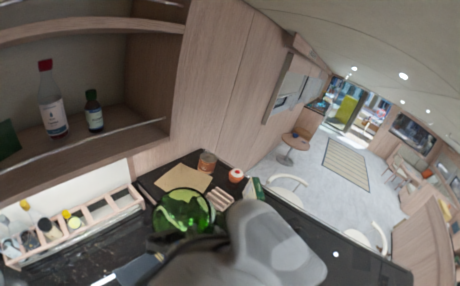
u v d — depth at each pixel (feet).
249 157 6.831
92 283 1.059
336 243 1.889
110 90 1.425
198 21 1.707
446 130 2.985
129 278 1.272
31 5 0.381
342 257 1.652
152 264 1.523
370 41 1.523
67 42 0.841
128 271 1.344
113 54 1.233
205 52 2.121
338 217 6.083
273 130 7.514
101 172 1.836
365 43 1.726
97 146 0.964
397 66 1.758
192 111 2.653
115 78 1.395
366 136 18.663
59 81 0.974
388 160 12.310
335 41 2.530
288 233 0.263
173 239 0.623
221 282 0.185
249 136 5.387
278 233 0.259
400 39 0.886
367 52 2.116
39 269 0.818
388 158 12.502
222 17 1.909
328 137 14.186
